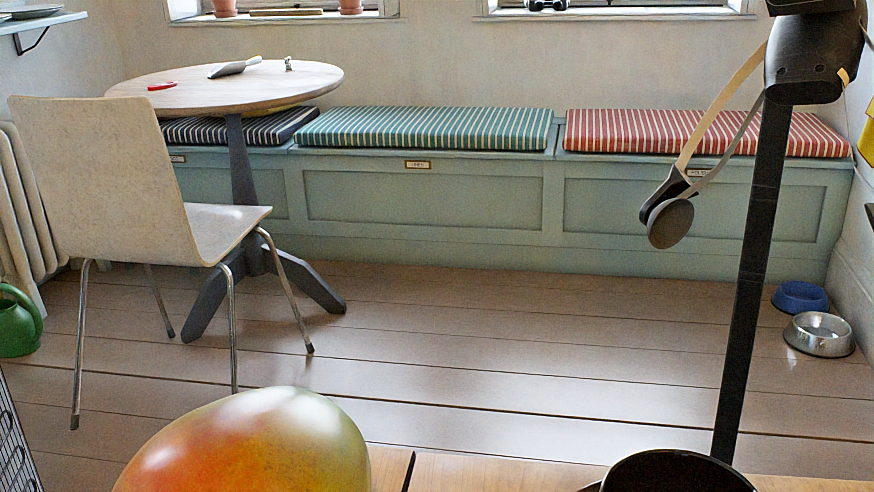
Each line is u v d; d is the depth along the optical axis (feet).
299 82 6.406
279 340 6.994
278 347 6.877
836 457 5.180
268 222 8.564
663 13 8.031
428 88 9.046
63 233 5.240
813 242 7.386
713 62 8.244
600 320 7.114
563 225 7.882
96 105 4.521
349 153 7.908
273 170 8.314
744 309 3.643
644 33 8.266
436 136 7.679
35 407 6.111
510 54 8.671
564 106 8.799
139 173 4.768
